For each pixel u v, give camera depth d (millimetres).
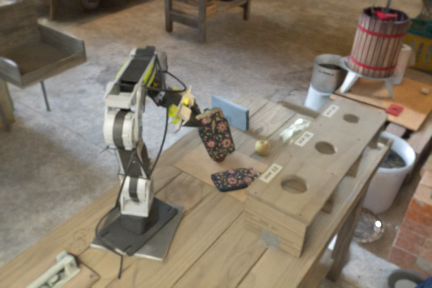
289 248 1207
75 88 3503
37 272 1109
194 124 1243
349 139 1418
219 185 1376
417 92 3087
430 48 3939
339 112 1553
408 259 2121
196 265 1171
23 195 2489
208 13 4292
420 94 3065
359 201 1766
